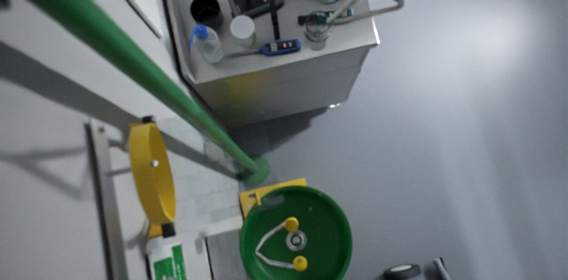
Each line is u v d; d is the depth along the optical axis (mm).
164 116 1061
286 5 1461
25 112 494
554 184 2255
